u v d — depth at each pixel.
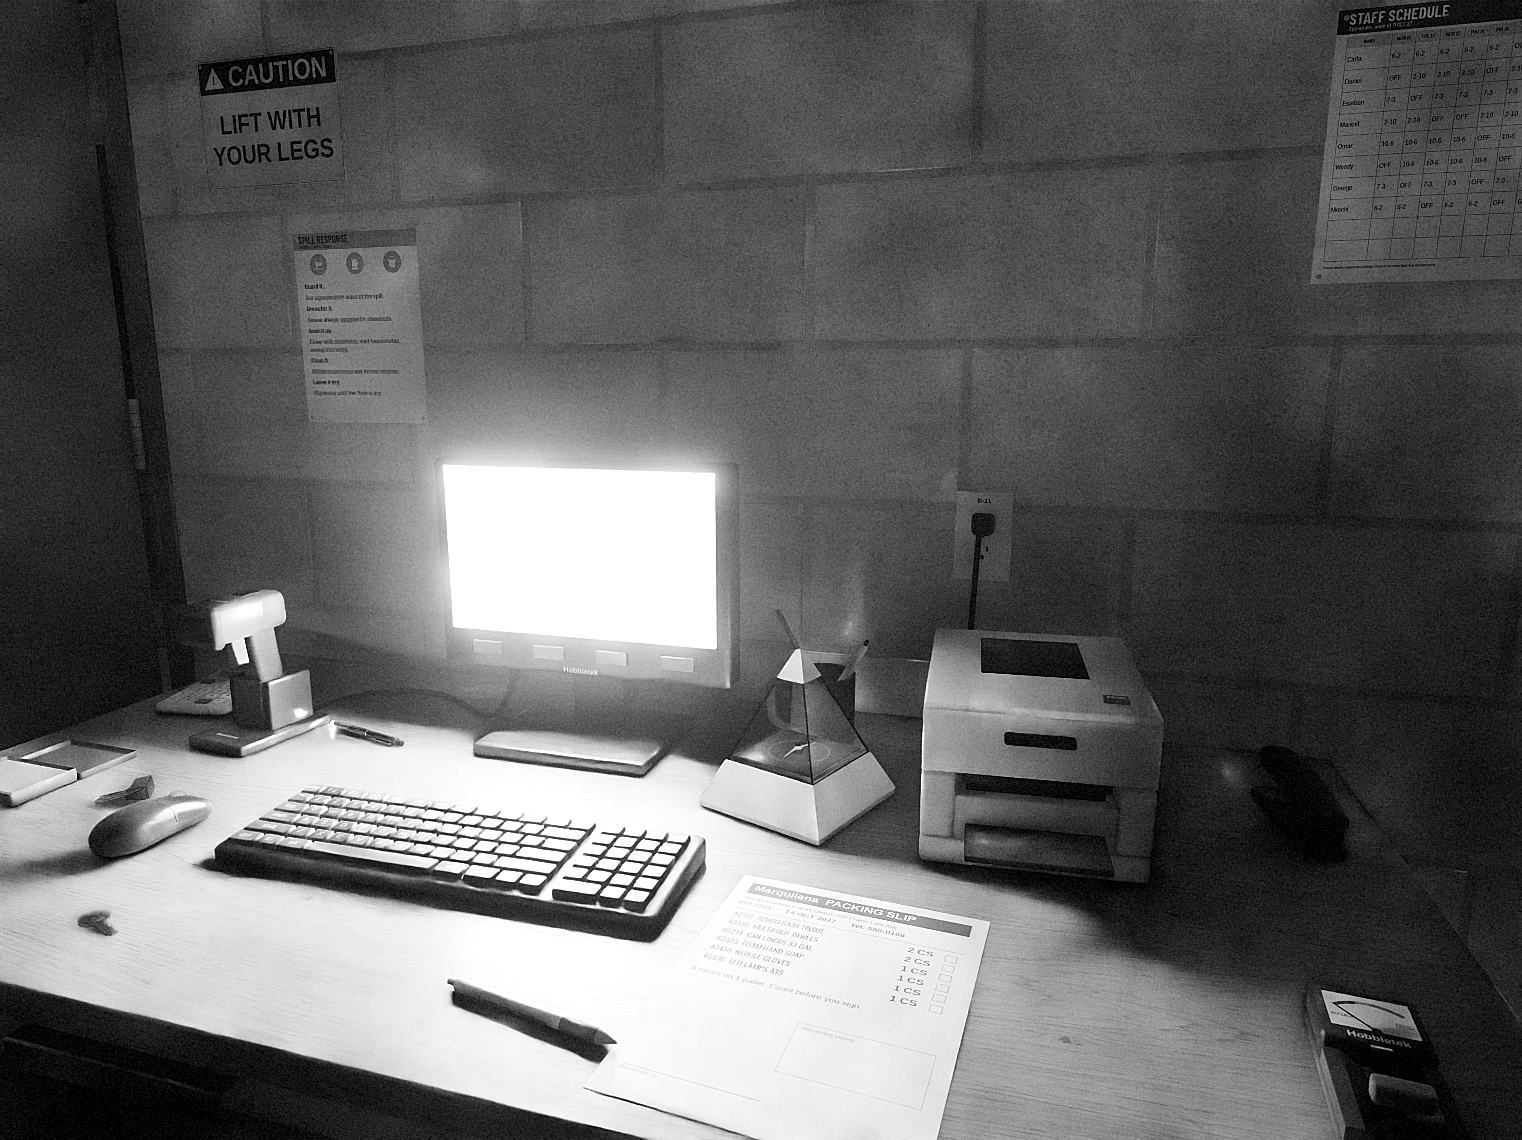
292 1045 0.640
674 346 1.294
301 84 1.378
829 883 0.843
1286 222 1.060
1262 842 0.917
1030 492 1.192
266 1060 0.639
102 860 0.884
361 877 0.837
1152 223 1.101
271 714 1.164
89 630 1.521
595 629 1.129
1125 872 0.832
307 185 1.409
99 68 1.469
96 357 1.508
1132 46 1.072
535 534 1.129
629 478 1.081
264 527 1.548
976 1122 0.573
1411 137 1.010
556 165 1.293
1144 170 1.091
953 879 0.850
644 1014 0.669
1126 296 1.120
